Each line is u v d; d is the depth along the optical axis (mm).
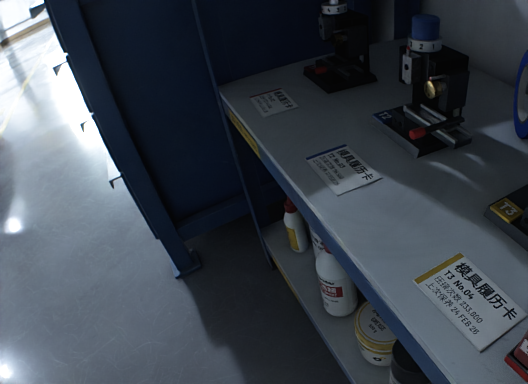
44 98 2094
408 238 379
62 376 804
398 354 496
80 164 1425
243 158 780
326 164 459
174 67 689
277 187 1015
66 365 824
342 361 709
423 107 459
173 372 822
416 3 699
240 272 1006
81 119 675
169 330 894
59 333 885
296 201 466
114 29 566
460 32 673
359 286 391
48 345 860
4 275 1028
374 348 637
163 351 856
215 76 626
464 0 619
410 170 450
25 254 1087
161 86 701
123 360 839
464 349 301
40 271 1033
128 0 544
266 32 746
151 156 793
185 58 690
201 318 915
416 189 427
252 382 808
